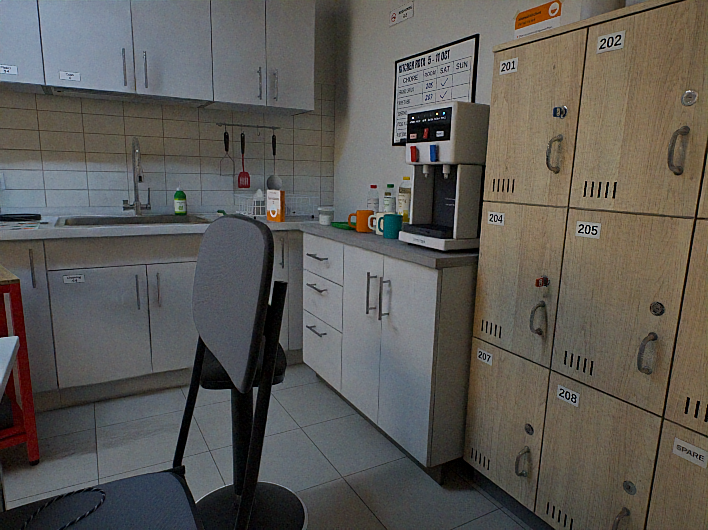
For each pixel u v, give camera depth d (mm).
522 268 1446
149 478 1052
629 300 1166
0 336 1958
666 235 1081
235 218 952
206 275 1032
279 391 2483
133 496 989
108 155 2615
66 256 2100
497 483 1606
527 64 1376
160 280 2312
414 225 1795
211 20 2443
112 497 985
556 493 1398
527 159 1400
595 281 1241
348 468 1848
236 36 2516
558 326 1349
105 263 2181
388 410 1884
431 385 1633
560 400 1362
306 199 3235
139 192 2724
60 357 2160
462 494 1713
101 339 2230
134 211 2625
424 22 2345
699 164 1013
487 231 1561
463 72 2123
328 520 1568
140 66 2325
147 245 2254
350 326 2110
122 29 2261
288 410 2287
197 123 2809
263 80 2626
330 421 2195
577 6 1637
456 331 1641
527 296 1437
